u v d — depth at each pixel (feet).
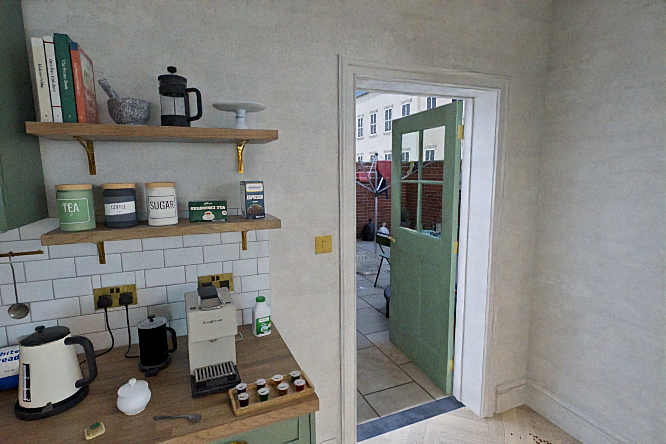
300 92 5.221
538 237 7.485
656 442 5.811
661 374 5.683
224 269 5.100
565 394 7.174
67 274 4.376
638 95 5.716
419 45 5.883
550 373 7.444
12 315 4.115
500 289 7.345
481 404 7.559
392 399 8.213
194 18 4.573
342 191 5.607
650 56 5.543
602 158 6.257
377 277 16.072
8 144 3.365
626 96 5.868
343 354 6.004
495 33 6.450
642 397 5.946
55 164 4.213
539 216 7.432
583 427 6.827
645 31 5.582
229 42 4.767
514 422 7.432
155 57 4.463
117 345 4.693
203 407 3.475
